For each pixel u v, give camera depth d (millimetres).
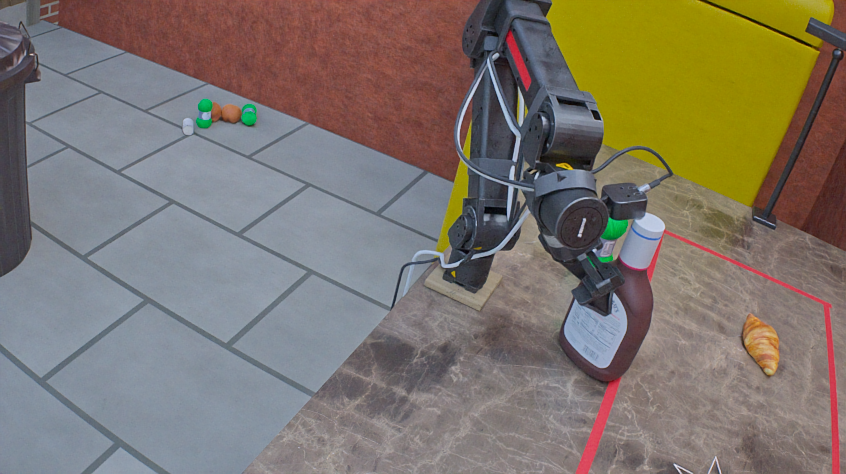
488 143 922
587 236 723
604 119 1795
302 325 2010
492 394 849
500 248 933
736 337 1058
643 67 1693
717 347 1025
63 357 1662
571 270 909
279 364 1857
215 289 2049
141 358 1743
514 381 877
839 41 1215
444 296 995
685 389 926
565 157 751
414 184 2842
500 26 874
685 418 875
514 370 894
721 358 1003
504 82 926
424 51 2727
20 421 1449
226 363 1811
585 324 890
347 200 2632
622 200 793
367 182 2775
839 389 990
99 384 1627
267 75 3089
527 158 761
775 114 1617
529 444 790
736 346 1037
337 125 3050
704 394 924
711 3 1594
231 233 2300
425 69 2760
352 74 2907
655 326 1039
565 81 776
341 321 2063
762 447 849
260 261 2212
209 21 3093
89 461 1425
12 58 1572
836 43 1223
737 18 1545
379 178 2822
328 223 2478
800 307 1181
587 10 1676
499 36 877
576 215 706
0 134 1617
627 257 824
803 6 1467
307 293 2135
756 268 1267
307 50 2945
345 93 2962
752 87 1609
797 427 895
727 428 871
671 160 1779
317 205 2559
